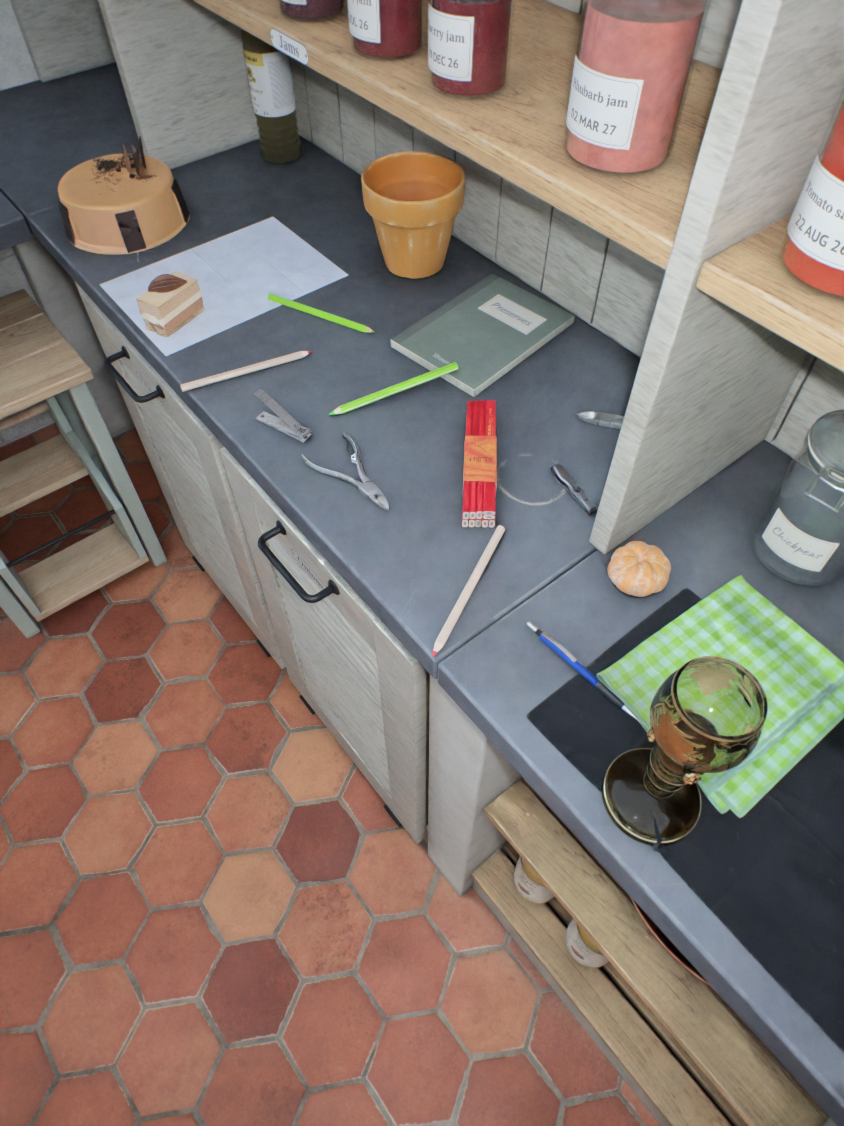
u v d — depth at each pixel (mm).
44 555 1884
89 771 1548
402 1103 1213
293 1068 1243
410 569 787
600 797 642
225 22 1207
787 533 734
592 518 827
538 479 862
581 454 885
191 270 1117
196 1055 1254
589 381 963
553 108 669
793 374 809
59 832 1475
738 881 599
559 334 1021
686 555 795
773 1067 849
